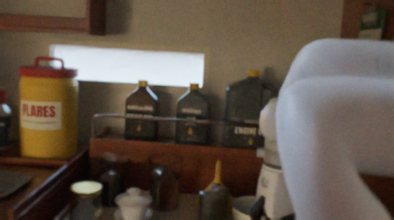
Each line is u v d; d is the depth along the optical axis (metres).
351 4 1.264
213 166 1.208
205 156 1.204
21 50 1.419
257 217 0.733
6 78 1.428
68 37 1.407
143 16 1.387
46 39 1.406
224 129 1.248
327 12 1.351
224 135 1.248
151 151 1.209
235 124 1.187
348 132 0.285
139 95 1.289
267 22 1.365
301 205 0.284
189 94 1.286
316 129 0.277
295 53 1.369
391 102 0.290
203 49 1.379
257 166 1.201
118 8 1.390
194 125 1.290
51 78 1.160
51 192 0.990
